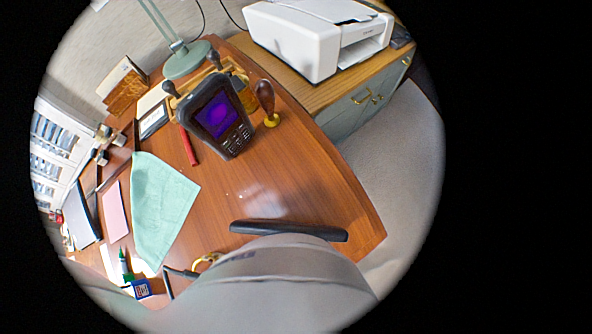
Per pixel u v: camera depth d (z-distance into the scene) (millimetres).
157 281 196
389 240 555
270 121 231
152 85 421
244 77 218
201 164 253
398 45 245
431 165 539
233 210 209
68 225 396
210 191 231
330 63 266
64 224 555
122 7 248
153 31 382
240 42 490
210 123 157
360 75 296
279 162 214
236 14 454
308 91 329
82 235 365
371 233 134
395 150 736
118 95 377
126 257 233
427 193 503
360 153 840
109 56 358
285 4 281
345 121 565
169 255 210
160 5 314
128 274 203
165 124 322
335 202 169
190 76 361
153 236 230
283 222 154
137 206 251
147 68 486
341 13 209
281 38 295
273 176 209
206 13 411
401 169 676
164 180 266
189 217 226
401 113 780
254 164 224
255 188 211
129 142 341
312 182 189
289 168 206
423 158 597
